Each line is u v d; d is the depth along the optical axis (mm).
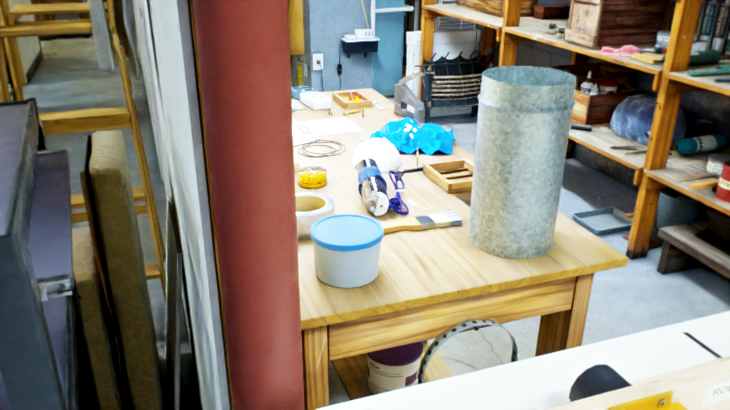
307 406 1029
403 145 1589
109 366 1754
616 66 3555
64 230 947
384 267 1063
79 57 7034
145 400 1837
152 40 1639
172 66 884
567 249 1127
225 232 668
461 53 4700
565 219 1241
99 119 2068
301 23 743
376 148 1473
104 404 1796
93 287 1650
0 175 904
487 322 1065
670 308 2522
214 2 566
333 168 1488
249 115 607
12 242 719
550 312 1133
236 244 666
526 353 2250
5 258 722
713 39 2915
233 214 652
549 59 4241
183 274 1852
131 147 4259
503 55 3662
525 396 775
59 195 1066
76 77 6140
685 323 920
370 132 1746
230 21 570
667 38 2941
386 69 5384
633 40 3008
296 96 2063
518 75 1111
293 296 719
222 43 579
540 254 1103
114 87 5784
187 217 1080
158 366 1985
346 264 979
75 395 1052
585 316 1167
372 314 960
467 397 773
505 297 1081
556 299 1125
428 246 1133
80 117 2046
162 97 1490
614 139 3087
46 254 879
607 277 2740
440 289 1000
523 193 1043
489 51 4786
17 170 909
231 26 572
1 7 2076
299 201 1221
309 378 1006
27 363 779
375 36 5236
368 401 765
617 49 2906
